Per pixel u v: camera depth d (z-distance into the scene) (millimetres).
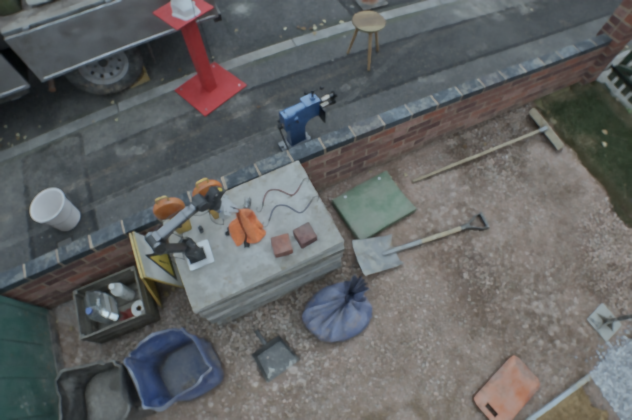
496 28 3658
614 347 2250
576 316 2357
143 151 2952
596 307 2379
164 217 1834
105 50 2708
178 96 3212
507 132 3039
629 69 3013
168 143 2984
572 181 2825
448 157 2919
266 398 2164
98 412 1926
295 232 1968
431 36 3570
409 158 2912
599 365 2209
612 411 2087
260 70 3340
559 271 2501
